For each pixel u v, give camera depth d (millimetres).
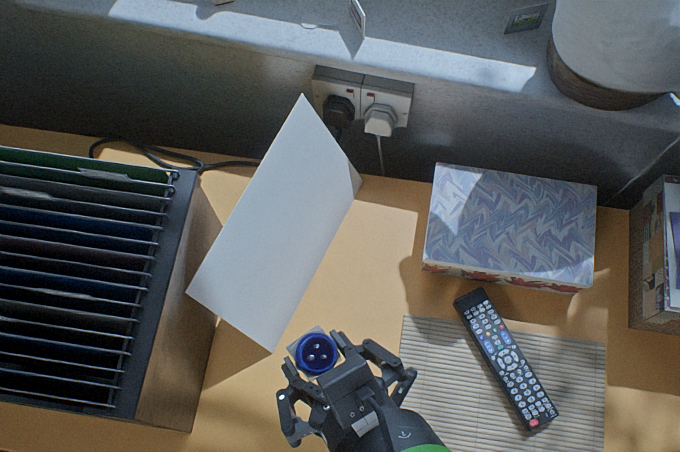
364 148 1169
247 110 1135
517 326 936
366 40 887
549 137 997
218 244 789
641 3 667
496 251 899
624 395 901
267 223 853
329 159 932
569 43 757
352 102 965
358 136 1132
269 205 849
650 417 891
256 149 1276
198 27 897
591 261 893
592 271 888
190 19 901
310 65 961
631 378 909
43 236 734
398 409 567
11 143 1044
